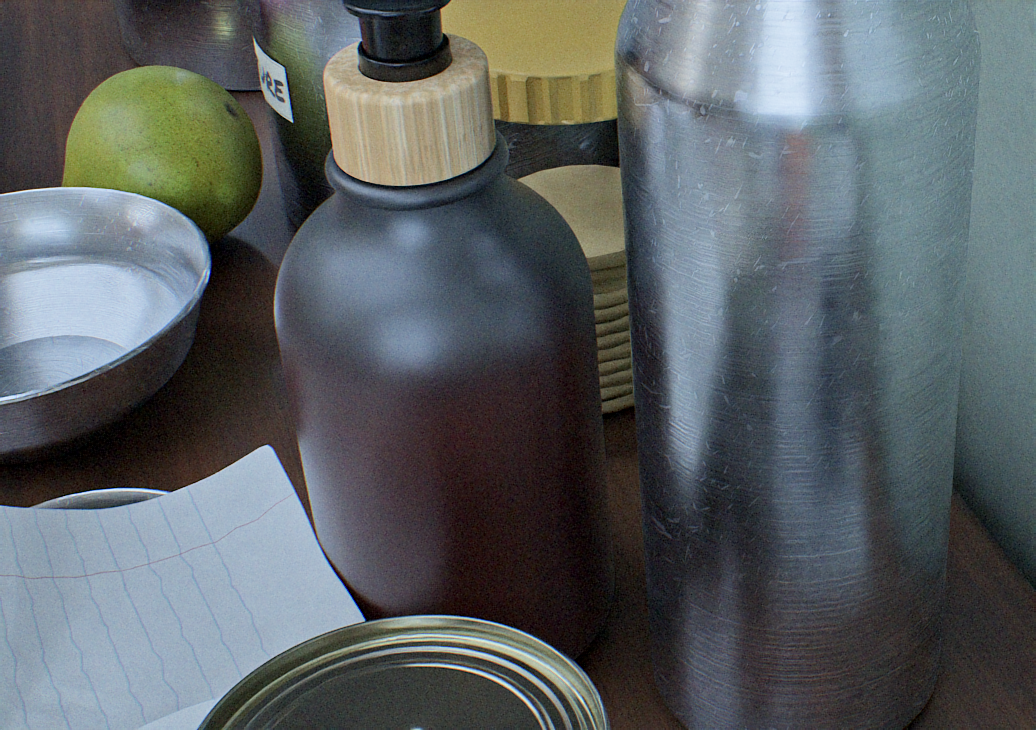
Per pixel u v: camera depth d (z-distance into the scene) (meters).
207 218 0.588
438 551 0.403
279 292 0.391
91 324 0.569
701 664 0.414
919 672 0.429
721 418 0.369
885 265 0.351
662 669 0.432
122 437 0.527
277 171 0.639
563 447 0.408
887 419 0.373
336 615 0.417
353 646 0.322
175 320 0.506
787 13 0.324
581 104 0.467
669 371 0.372
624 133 0.355
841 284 0.349
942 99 0.341
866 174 0.337
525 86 0.463
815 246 0.343
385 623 0.324
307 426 0.397
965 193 0.365
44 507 0.448
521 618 0.421
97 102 0.580
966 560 0.493
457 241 0.380
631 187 0.359
